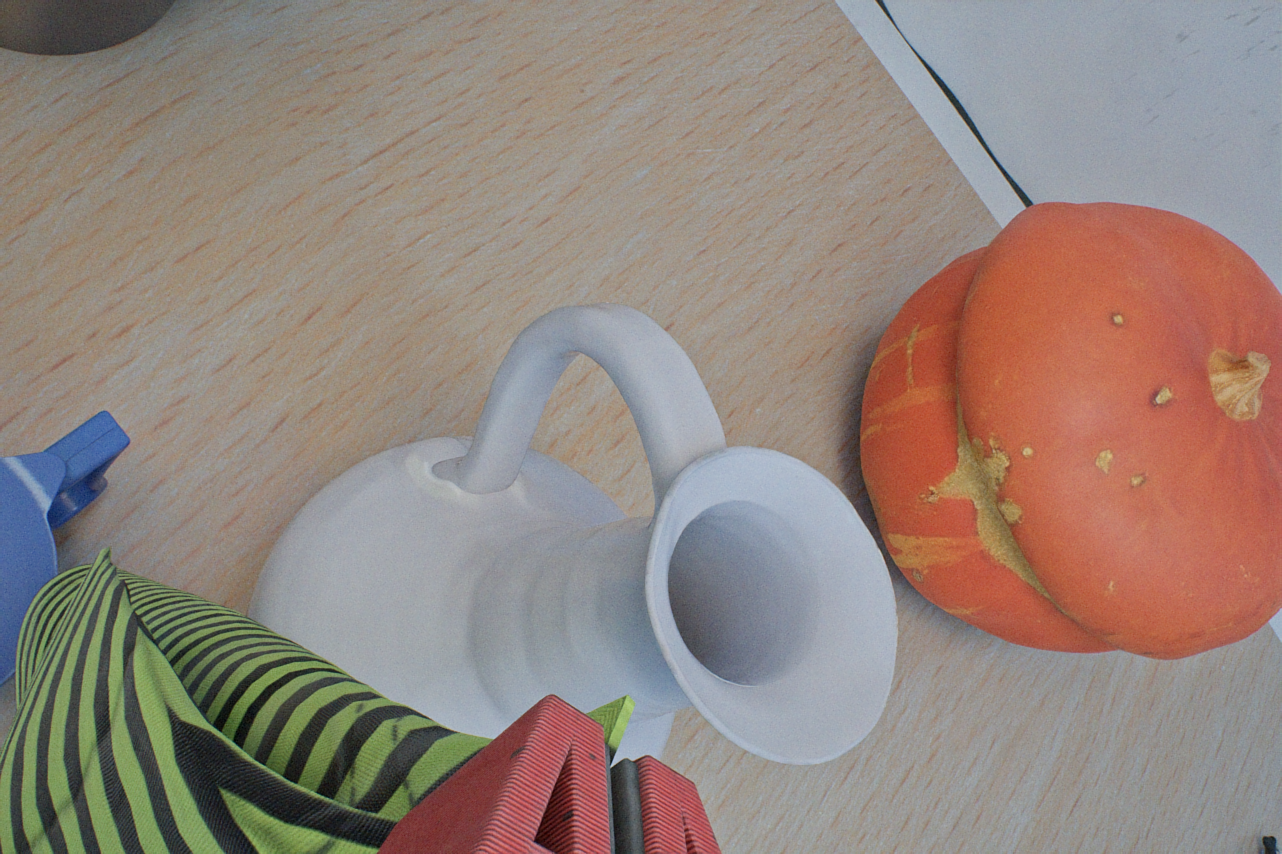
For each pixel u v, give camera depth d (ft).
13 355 1.404
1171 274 1.759
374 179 1.756
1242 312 1.798
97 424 1.170
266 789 0.264
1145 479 1.637
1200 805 2.462
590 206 1.968
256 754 0.400
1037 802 2.183
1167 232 1.865
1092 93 2.404
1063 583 1.685
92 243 1.495
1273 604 1.727
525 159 1.920
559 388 1.841
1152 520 1.630
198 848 0.277
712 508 0.880
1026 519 1.682
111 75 1.564
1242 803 2.552
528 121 1.943
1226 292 1.802
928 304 1.928
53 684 0.408
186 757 0.275
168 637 0.640
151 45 1.609
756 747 0.780
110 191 1.526
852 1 2.517
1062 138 2.518
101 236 1.504
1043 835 2.170
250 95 1.677
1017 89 2.520
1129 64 2.313
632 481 1.871
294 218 1.668
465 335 1.774
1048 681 2.284
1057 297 1.667
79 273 1.476
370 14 1.827
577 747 0.207
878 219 2.359
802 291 2.187
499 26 1.962
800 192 2.255
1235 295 1.807
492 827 0.172
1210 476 1.648
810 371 2.145
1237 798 2.545
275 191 1.662
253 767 0.274
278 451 1.568
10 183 1.451
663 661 0.854
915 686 2.087
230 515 1.510
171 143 1.591
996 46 2.483
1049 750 2.237
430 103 1.846
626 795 0.213
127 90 1.573
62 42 1.479
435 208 1.802
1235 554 1.641
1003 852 2.102
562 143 1.970
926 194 2.466
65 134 1.508
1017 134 2.579
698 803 0.223
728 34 2.264
